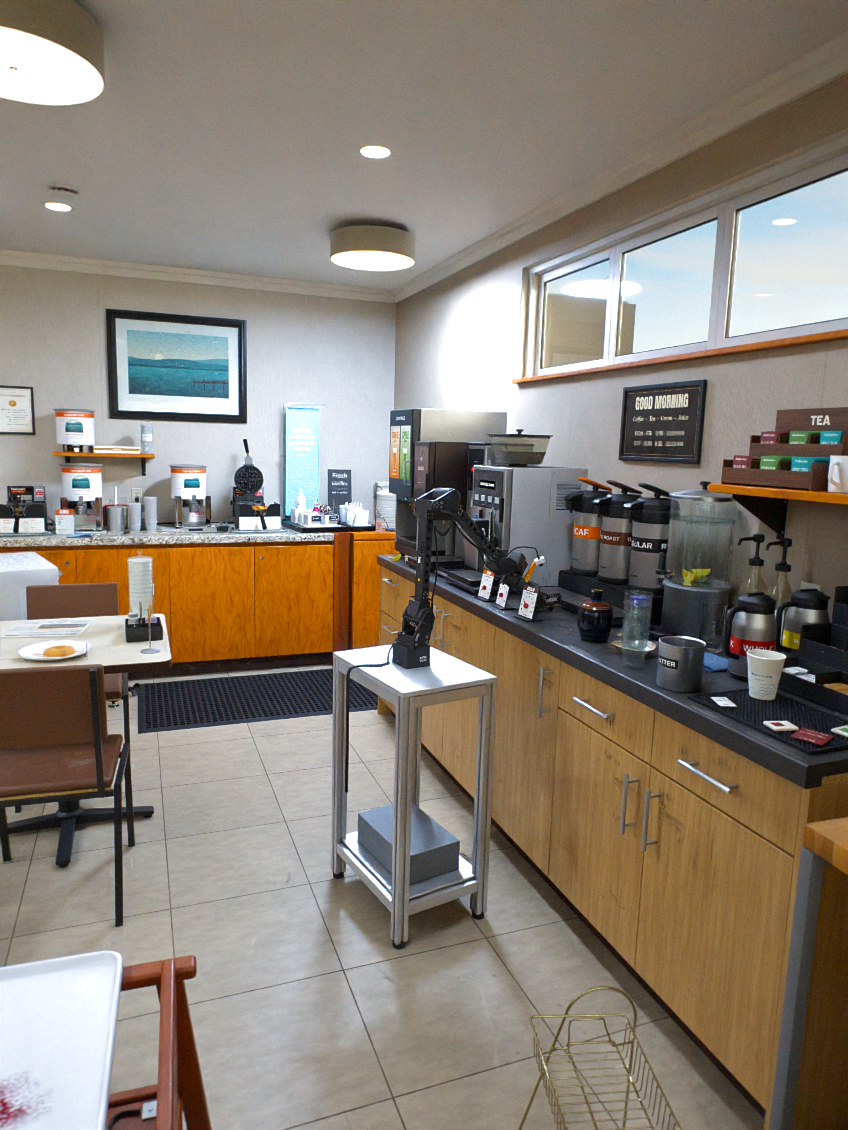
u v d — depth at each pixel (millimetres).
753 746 1610
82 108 2654
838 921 1592
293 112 2638
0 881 2568
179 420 5273
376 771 3513
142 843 2833
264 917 2415
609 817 2157
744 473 2201
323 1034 1945
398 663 2412
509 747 2736
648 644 2275
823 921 1575
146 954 2226
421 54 2221
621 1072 1853
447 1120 1707
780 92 2283
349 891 2568
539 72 2308
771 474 2107
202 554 4722
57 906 2441
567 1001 2085
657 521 2618
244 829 2956
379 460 5848
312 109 2610
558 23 2039
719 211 2670
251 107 2607
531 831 2598
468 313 4484
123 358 5093
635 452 3010
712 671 2089
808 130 2214
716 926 1763
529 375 3924
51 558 4421
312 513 5188
